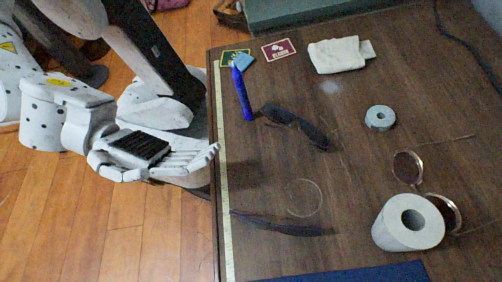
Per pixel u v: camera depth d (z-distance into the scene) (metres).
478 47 0.536
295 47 0.622
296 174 0.467
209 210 1.250
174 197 1.313
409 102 0.500
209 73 0.628
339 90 0.541
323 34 0.628
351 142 0.480
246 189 0.469
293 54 0.612
